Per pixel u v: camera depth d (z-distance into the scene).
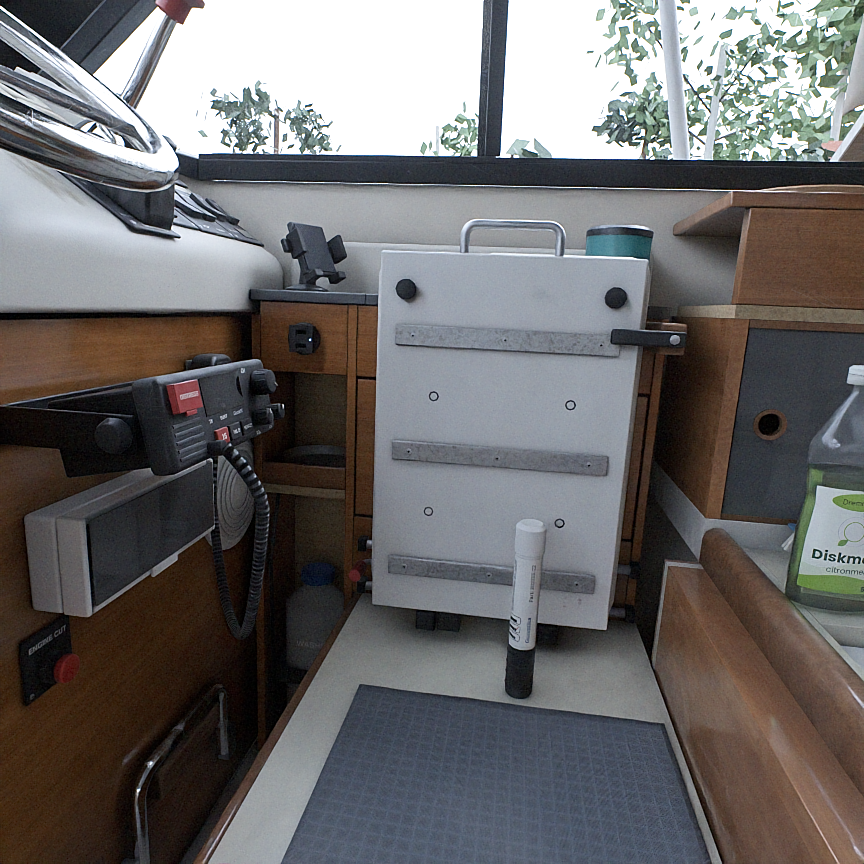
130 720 0.627
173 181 0.375
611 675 0.691
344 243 0.896
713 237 0.852
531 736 0.581
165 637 0.681
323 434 0.949
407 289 0.657
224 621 0.824
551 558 0.701
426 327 0.665
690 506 0.744
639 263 0.625
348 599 0.859
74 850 0.556
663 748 0.572
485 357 0.667
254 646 0.932
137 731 0.641
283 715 0.597
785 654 0.469
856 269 0.614
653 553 1.062
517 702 0.636
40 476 0.483
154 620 0.657
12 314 0.736
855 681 0.401
